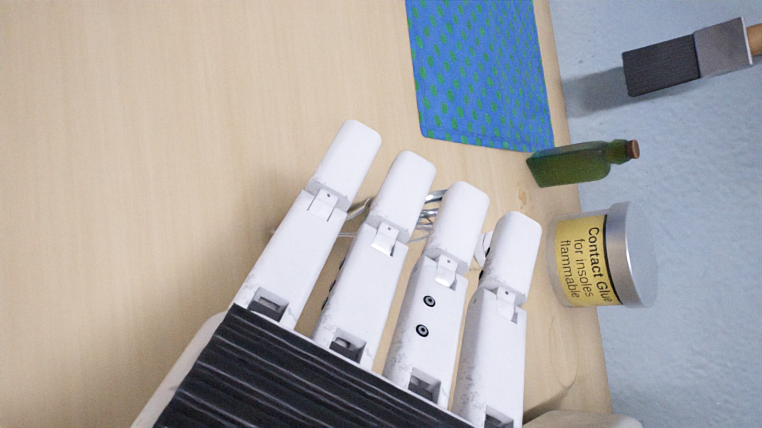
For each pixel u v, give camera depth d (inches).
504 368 5.69
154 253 7.68
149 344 7.43
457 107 15.07
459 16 15.99
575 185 21.68
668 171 20.07
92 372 6.82
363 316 5.33
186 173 8.26
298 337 4.21
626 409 20.95
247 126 9.31
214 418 3.32
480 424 5.08
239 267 8.75
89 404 6.73
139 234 7.55
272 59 9.99
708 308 19.33
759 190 18.44
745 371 18.69
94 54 7.44
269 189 9.47
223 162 8.81
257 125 9.48
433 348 5.45
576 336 19.38
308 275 5.38
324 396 3.89
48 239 6.66
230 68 9.21
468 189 7.06
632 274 16.69
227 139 8.94
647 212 20.49
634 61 18.65
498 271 6.63
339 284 5.55
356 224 11.11
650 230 19.26
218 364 3.60
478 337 5.92
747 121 18.63
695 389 19.58
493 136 16.53
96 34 7.50
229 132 9.00
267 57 9.90
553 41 22.24
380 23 12.85
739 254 18.78
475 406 5.22
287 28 10.41
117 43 7.72
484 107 16.37
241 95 9.31
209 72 8.87
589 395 19.50
